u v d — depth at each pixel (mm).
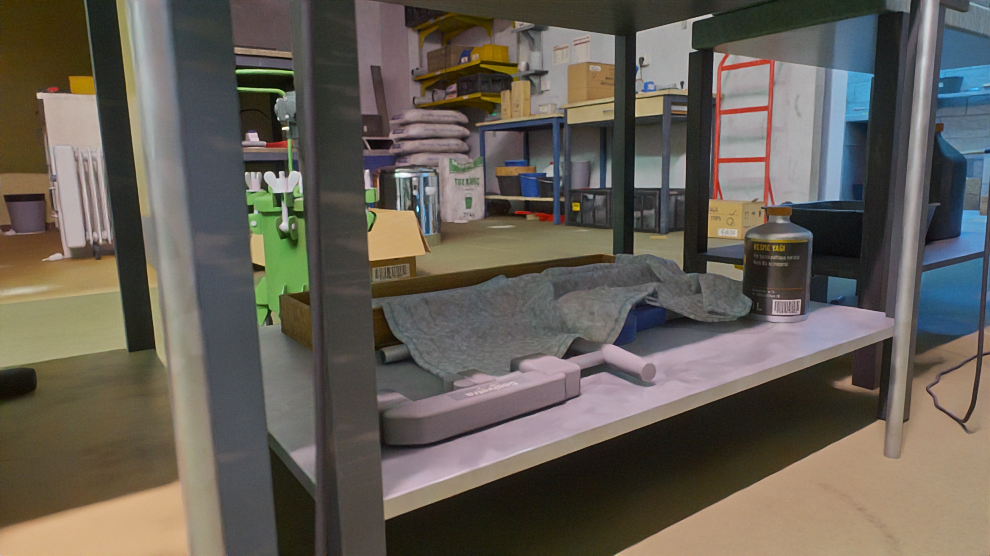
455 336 869
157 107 318
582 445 602
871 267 1147
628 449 948
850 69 1732
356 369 455
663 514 770
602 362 764
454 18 5900
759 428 1014
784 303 983
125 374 802
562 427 610
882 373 1027
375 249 2252
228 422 407
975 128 5720
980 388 1170
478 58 5450
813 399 1133
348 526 466
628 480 855
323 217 427
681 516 765
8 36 4989
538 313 954
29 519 465
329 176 426
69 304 2128
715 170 3843
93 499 492
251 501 422
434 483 509
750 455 921
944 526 733
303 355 869
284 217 1461
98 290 2380
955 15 1221
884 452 910
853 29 1207
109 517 466
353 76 427
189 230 336
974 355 1347
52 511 476
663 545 707
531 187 4993
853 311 1056
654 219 3925
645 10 1169
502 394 614
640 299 920
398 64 6508
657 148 4517
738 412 1081
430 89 6493
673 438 983
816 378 1242
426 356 824
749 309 1004
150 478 524
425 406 581
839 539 712
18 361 1474
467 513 781
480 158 5294
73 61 5250
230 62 382
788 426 1019
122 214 877
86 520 462
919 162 831
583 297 897
